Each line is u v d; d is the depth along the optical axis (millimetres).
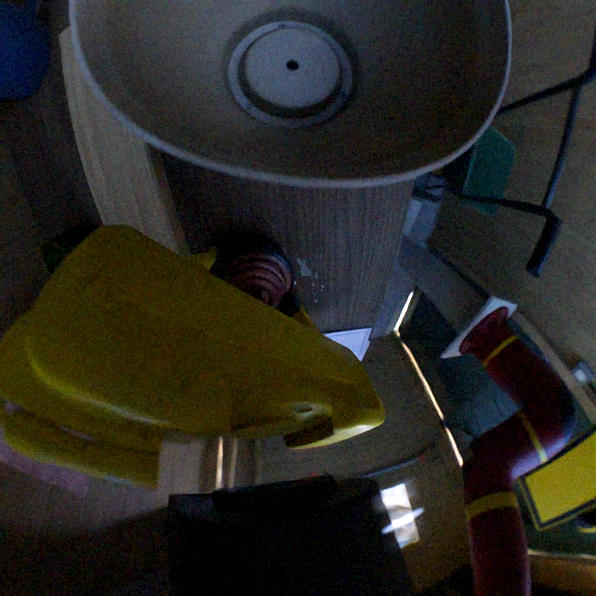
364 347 293
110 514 103
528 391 221
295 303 164
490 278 713
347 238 177
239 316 85
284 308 168
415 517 615
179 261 76
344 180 52
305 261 189
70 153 76
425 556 390
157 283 61
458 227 884
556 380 171
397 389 1376
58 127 55
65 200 99
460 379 929
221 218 151
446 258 1034
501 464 172
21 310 85
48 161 68
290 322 116
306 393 64
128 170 94
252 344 80
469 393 837
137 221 121
